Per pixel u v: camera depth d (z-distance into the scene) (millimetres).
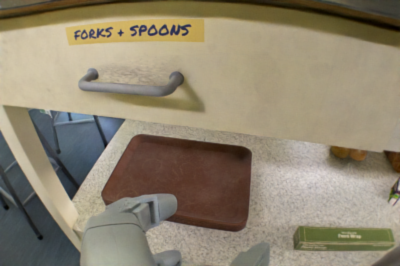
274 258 623
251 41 230
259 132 295
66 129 1454
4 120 419
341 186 814
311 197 783
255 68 247
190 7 220
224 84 265
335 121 263
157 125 1084
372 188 798
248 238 676
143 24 238
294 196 789
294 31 214
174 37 242
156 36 244
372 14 168
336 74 230
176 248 651
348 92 238
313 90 247
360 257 597
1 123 429
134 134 1035
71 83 304
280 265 606
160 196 215
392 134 275
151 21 235
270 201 777
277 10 205
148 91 245
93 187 809
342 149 895
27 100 342
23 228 892
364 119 252
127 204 178
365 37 198
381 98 231
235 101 276
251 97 268
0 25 262
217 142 999
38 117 1564
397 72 209
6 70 311
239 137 1025
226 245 660
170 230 696
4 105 398
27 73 307
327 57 222
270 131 291
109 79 289
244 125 293
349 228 622
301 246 615
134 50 259
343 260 597
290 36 218
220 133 1044
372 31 193
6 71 312
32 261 781
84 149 1313
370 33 195
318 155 941
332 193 792
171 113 303
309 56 226
